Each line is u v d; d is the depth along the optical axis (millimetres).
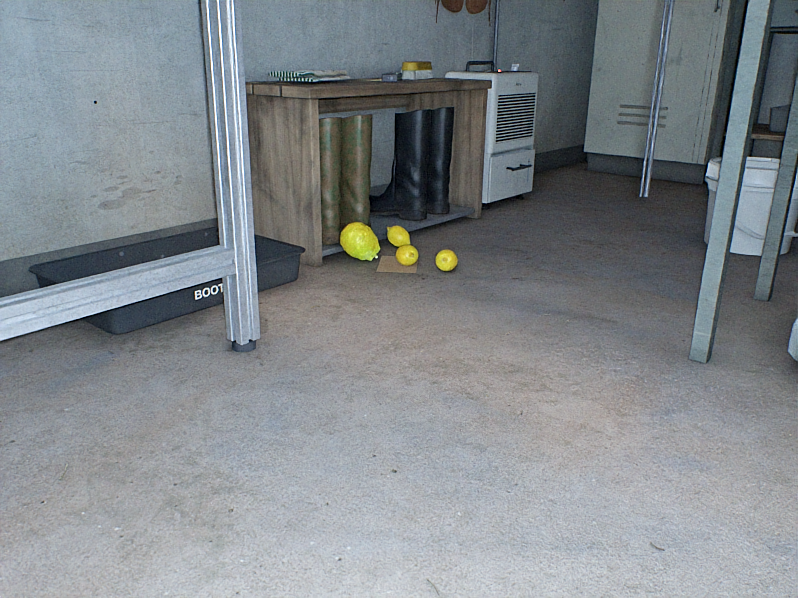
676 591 809
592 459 1069
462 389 1285
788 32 2947
